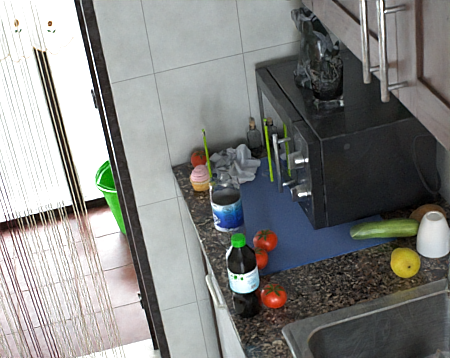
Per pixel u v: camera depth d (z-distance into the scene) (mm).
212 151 2484
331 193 2041
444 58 1195
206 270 2647
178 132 2427
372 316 1843
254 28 2326
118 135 2481
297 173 2130
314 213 2059
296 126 2031
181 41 2293
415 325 1884
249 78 2397
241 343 1820
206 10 2267
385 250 2014
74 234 3863
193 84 2365
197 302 2744
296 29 2358
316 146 1966
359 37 1505
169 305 2723
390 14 1333
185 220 2578
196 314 2768
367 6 1448
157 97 2357
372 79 2179
